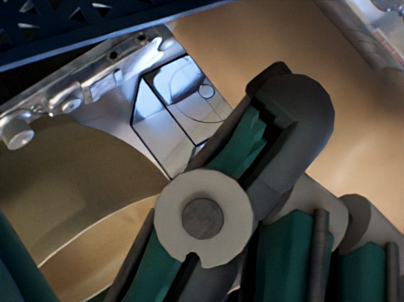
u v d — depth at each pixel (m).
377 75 0.518
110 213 0.583
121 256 0.727
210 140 0.103
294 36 0.520
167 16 0.392
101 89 0.526
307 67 0.515
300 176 0.102
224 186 0.098
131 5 0.388
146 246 0.104
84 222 0.578
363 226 0.119
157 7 0.393
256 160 0.098
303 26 0.522
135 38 0.516
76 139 0.625
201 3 0.406
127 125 0.769
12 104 0.500
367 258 0.117
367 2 0.891
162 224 0.099
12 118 0.504
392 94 0.513
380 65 0.529
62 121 0.655
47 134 0.632
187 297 0.098
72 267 0.724
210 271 0.098
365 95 0.505
